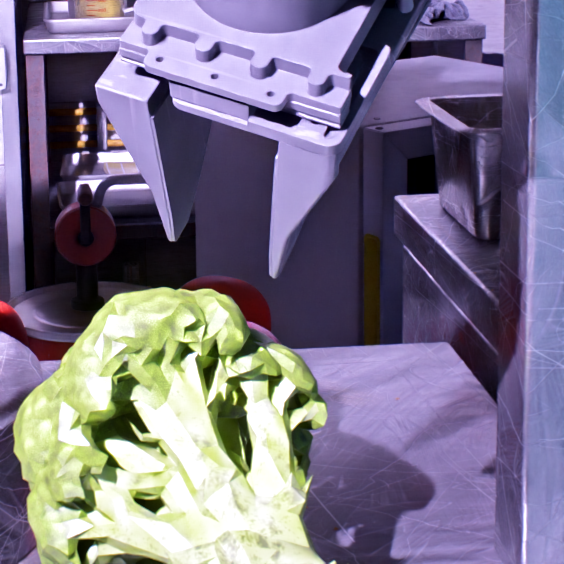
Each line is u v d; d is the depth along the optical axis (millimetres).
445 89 2135
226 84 477
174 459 582
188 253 3650
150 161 523
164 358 581
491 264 1183
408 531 692
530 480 622
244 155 2121
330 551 674
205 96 484
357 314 1931
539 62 590
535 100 593
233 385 603
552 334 611
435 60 2407
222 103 483
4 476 662
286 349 606
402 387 871
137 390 582
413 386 873
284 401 598
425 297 1309
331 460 772
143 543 567
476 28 2880
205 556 556
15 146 2878
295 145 478
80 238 2580
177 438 577
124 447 591
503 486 650
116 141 3531
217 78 479
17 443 595
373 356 924
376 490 736
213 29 486
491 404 842
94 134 3579
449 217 1330
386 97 2083
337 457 776
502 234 637
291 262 2049
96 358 571
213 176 2200
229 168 2159
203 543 559
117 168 3370
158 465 589
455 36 2880
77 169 3403
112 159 3452
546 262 605
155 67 484
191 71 482
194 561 556
